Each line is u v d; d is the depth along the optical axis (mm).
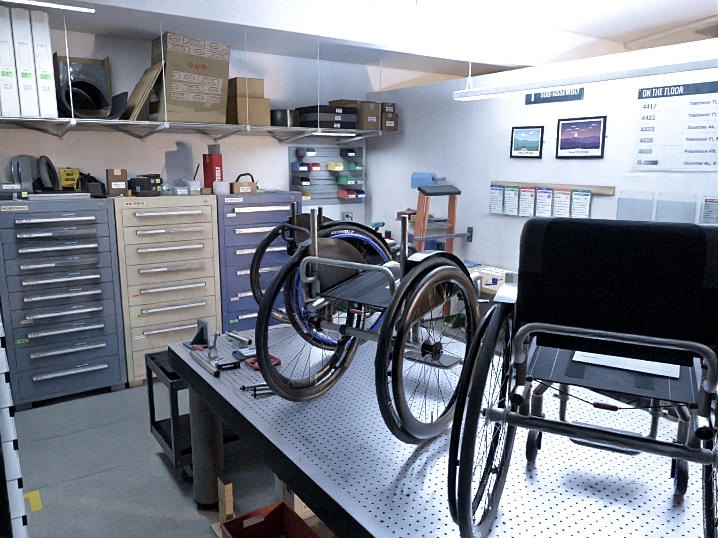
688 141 3352
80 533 2669
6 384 1207
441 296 1895
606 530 1395
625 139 3673
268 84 5332
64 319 3992
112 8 2834
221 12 3089
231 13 3120
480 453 1757
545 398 2164
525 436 1866
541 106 4176
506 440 1554
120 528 2706
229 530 2501
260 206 4688
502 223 4598
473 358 1169
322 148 5760
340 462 1701
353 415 2013
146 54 4696
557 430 1276
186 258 4410
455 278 1800
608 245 1081
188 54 4230
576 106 3939
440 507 1484
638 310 1078
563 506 1490
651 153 3539
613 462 1708
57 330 3952
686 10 4352
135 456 3359
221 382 2303
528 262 1155
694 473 1650
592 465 1691
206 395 2350
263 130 5238
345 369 2268
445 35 3977
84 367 4098
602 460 1719
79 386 4119
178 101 4243
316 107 4944
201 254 4472
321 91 5654
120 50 4583
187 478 3076
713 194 3273
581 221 1108
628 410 2063
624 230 1069
